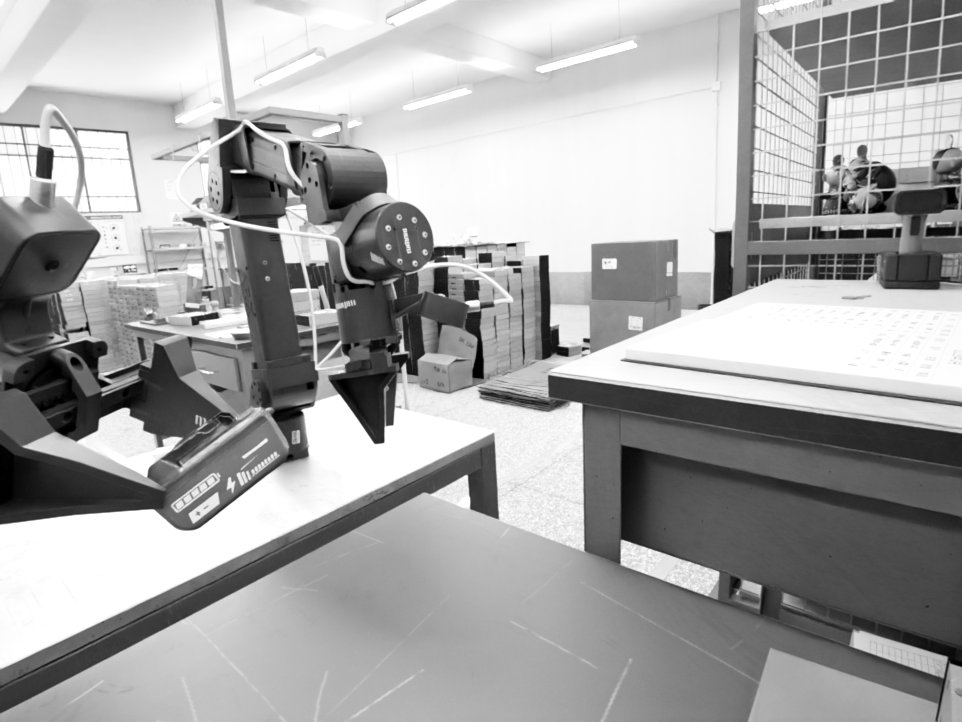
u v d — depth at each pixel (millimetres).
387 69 7428
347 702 332
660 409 442
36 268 261
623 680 337
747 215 1218
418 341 4264
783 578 470
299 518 591
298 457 757
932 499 350
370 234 462
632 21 6151
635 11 5862
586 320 6573
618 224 7319
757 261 1416
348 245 491
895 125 5215
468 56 6358
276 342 710
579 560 465
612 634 377
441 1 4294
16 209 245
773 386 420
